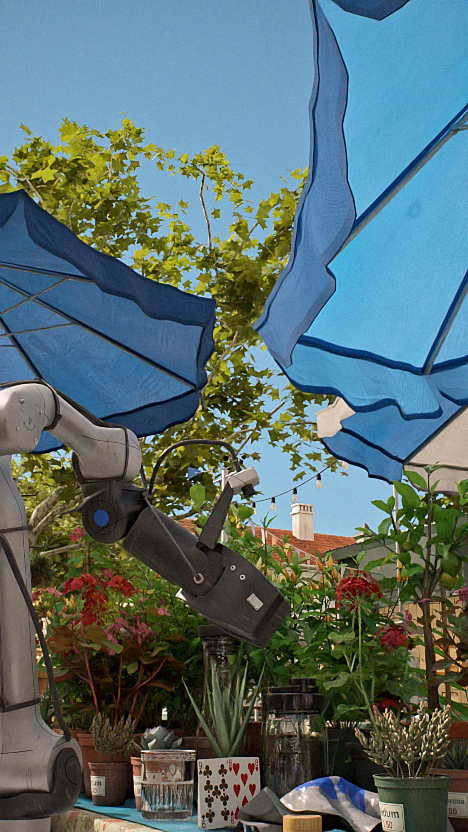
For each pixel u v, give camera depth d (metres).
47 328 3.463
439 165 1.627
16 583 0.941
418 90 1.321
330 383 1.626
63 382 3.874
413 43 1.230
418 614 11.378
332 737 1.739
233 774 1.309
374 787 1.361
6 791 0.913
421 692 1.804
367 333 1.761
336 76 1.009
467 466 3.942
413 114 1.378
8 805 0.902
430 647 1.651
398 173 1.530
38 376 3.895
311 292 1.334
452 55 1.331
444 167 1.635
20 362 3.836
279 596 1.082
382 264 1.667
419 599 1.688
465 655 1.473
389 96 1.258
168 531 1.086
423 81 1.310
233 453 1.162
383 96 1.247
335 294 1.645
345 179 1.091
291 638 1.824
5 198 2.430
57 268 3.064
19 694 0.929
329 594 1.716
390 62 1.213
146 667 1.824
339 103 1.006
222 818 1.273
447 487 3.926
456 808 1.196
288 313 1.425
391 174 1.502
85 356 3.686
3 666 0.930
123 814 1.443
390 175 1.502
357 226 1.578
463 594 1.686
